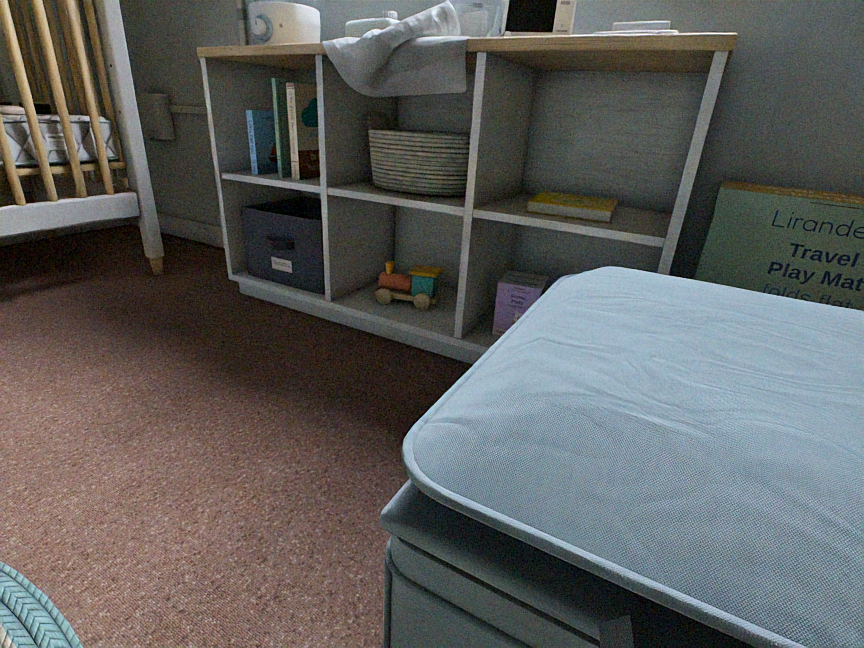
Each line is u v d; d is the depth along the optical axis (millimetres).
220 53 1095
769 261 810
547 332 347
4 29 1050
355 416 872
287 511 657
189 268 1602
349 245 1217
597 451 234
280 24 1078
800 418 247
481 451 249
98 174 1512
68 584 538
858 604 177
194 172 1796
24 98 1112
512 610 240
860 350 333
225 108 1213
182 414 849
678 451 226
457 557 248
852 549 187
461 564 248
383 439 814
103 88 1338
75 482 684
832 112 848
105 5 1198
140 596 531
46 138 1196
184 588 543
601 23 980
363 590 554
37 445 752
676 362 300
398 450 790
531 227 1185
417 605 281
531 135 1108
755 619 182
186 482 697
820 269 773
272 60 1137
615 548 208
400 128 1272
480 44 800
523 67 975
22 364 977
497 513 226
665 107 956
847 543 188
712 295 431
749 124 915
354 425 847
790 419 247
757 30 861
